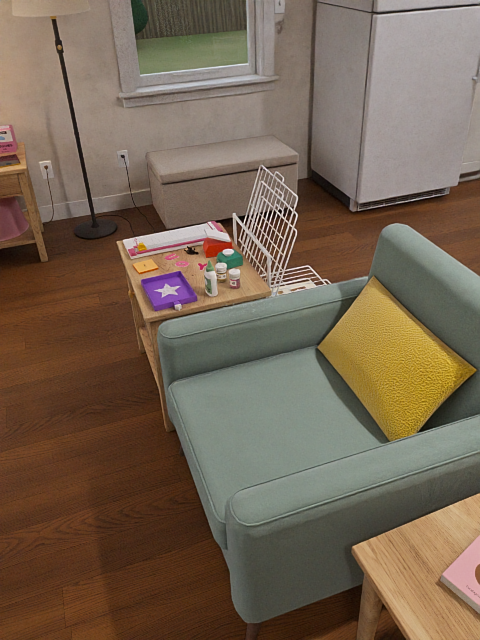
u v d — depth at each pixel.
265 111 3.940
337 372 1.759
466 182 4.147
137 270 2.088
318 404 1.646
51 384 2.438
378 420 1.532
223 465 1.470
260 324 1.784
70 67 3.386
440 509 1.367
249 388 1.712
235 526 1.176
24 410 2.310
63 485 1.988
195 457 1.509
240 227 3.654
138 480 1.995
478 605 1.054
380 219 3.680
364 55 3.210
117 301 2.970
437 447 1.303
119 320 2.823
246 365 1.810
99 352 2.613
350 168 3.646
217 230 2.319
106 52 3.408
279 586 1.307
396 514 1.309
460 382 1.402
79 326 2.792
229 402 1.664
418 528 1.215
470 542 1.183
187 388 1.722
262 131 4.011
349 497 1.219
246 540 1.172
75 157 3.677
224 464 1.473
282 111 3.981
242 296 1.930
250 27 3.689
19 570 1.727
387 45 3.124
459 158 3.707
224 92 3.760
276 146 3.655
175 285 1.998
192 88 3.632
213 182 3.454
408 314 1.590
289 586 1.322
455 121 3.542
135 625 1.577
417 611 1.069
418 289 1.577
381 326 1.603
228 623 1.573
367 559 1.160
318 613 1.587
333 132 3.758
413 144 3.529
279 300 1.836
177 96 3.672
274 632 1.549
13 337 2.734
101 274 3.211
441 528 1.213
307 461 1.471
